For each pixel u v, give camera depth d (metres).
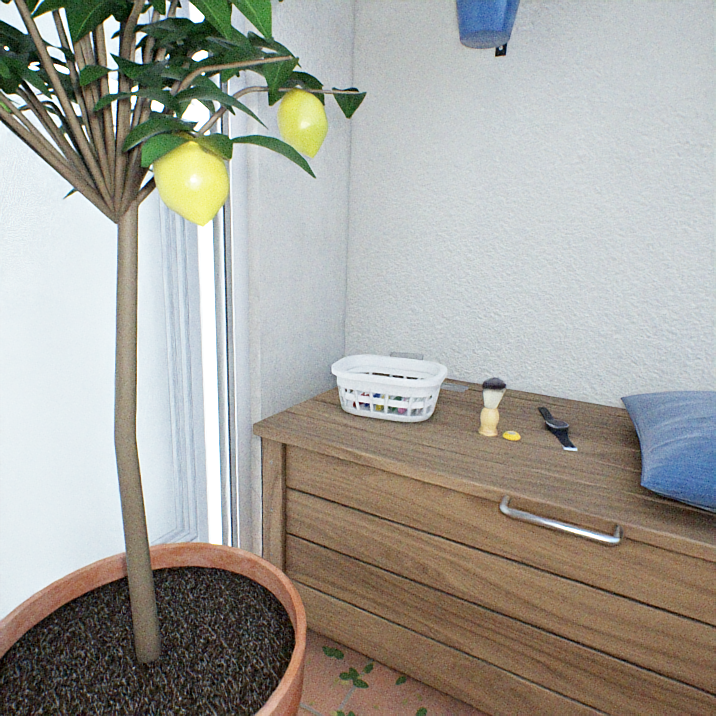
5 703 0.522
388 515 0.823
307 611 0.954
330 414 0.959
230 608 0.665
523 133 1.076
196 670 0.566
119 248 0.469
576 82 1.012
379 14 1.178
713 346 0.983
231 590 0.700
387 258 1.284
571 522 0.654
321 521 0.895
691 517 0.639
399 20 1.158
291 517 0.929
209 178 0.339
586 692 0.715
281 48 0.573
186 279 0.983
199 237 0.997
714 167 0.931
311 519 0.906
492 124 1.103
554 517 0.663
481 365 1.216
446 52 1.122
